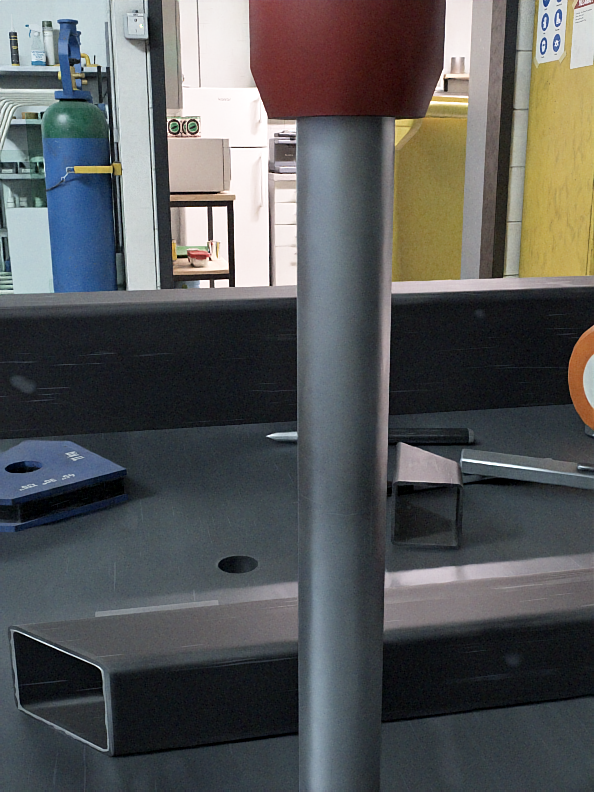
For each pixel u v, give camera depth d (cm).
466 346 57.5
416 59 14.3
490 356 58.0
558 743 25.7
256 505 42.9
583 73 283.0
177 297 54.8
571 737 25.9
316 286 15.8
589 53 278.6
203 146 419.4
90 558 37.4
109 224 320.4
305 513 17.2
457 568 36.4
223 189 426.3
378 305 16.0
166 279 311.2
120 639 25.5
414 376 57.3
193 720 25.2
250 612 27.0
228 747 25.5
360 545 17.1
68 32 301.8
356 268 15.6
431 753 25.2
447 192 424.1
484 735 26.0
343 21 13.8
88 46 599.5
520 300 57.4
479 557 37.4
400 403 57.6
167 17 340.5
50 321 51.9
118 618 26.7
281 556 37.5
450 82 653.3
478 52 364.3
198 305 53.5
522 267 333.8
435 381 57.7
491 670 26.7
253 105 569.1
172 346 53.7
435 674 26.4
